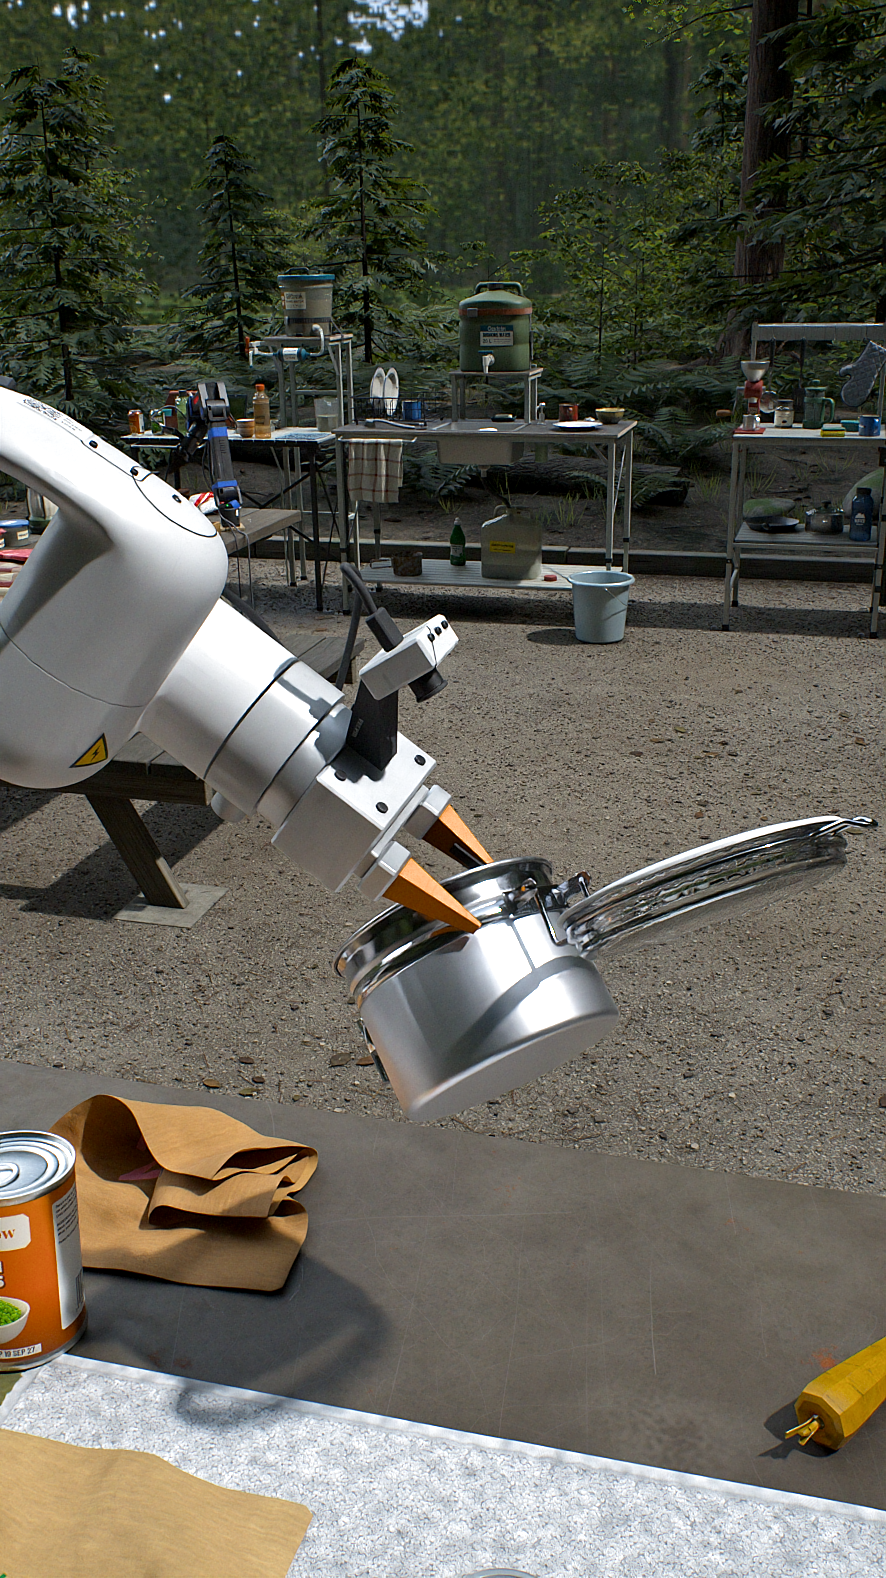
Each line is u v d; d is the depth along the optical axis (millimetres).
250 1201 884
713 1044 2884
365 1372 784
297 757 638
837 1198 921
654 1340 803
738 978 3146
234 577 7298
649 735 4763
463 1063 645
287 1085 2769
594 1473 710
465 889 671
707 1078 2765
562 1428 744
